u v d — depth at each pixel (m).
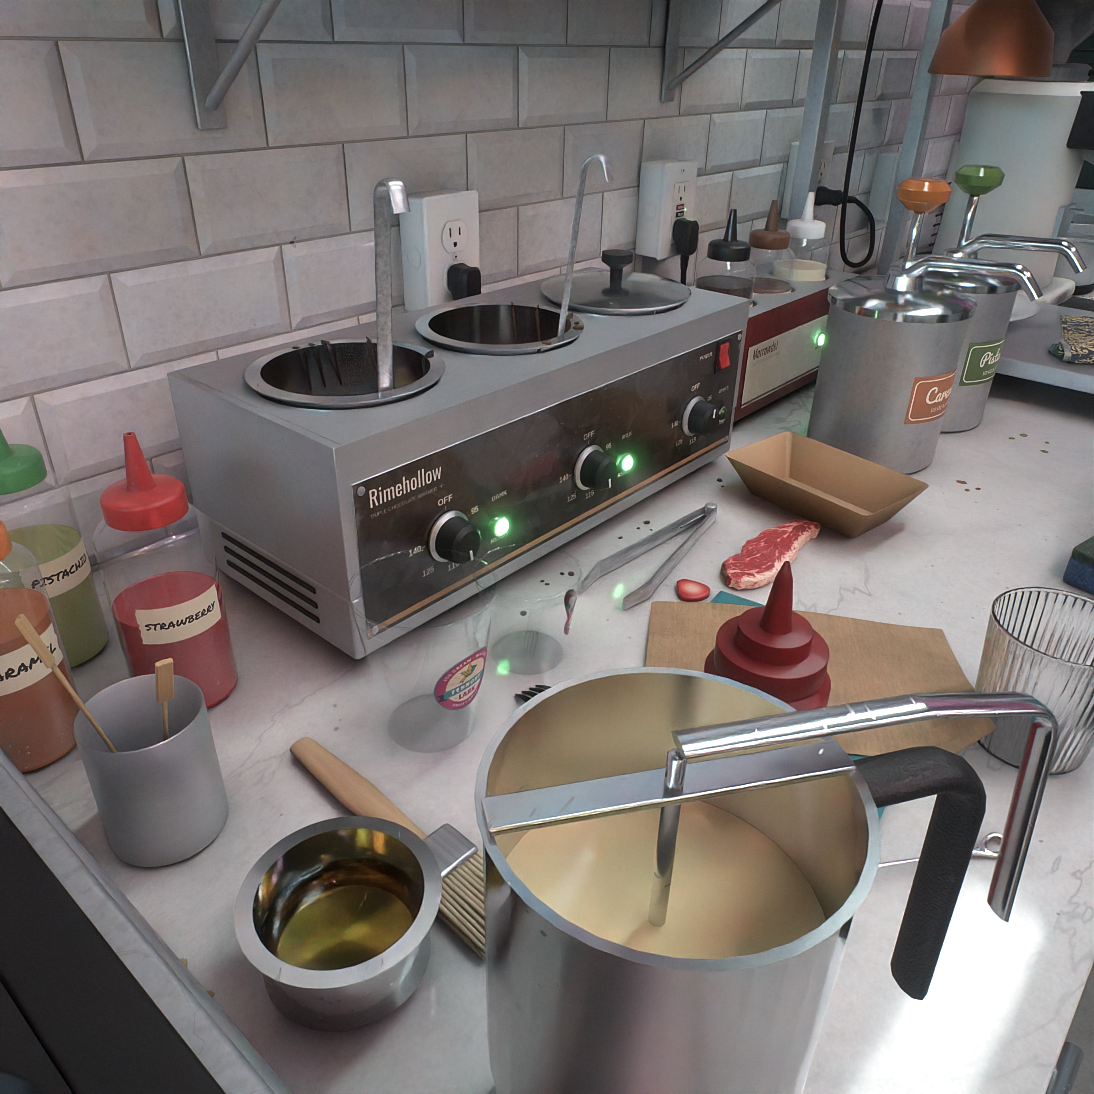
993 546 0.802
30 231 0.623
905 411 0.891
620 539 0.802
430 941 0.427
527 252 1.012
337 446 0.534
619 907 0.269
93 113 0.628
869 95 1.522
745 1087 0.223
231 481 0.639
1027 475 0.937
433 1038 0.399
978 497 0.889
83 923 0.252
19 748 0.524
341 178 0.799
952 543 0.806
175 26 0.650
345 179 0.805
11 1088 0.215
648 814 0.301
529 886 0.275
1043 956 0.440
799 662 0.369
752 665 0.367
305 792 0.527
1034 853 0.496
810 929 0.263
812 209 1.106
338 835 0.442
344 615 0.599
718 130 1.216
